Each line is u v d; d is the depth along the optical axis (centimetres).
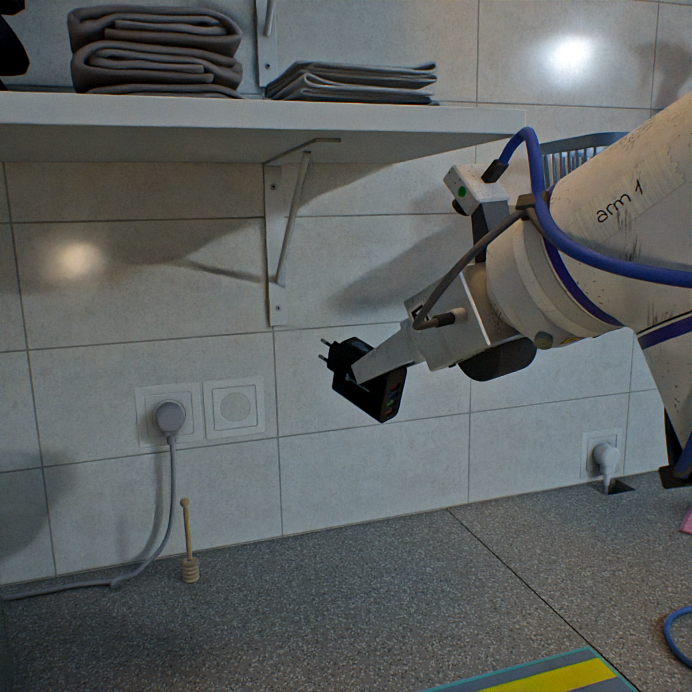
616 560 81.3
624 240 32.0
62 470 78.3
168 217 76.5
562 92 89.8
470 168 44.8
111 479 80.4
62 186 72.3
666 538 86.4
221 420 83.3
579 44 89.2
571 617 70.0
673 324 30.5
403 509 94.8
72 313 75.3
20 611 73.3
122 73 53.1
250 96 76.8
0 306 72.7
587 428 102.7
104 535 81.5
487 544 85.9
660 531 88.3
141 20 53.3
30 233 72.2
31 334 74.3
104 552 81.9
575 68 89.7
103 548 81.8
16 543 78.3
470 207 43.6
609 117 92.9
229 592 76.1
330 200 82.3
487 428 96.7
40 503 78.3
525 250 37.2
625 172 31.7
